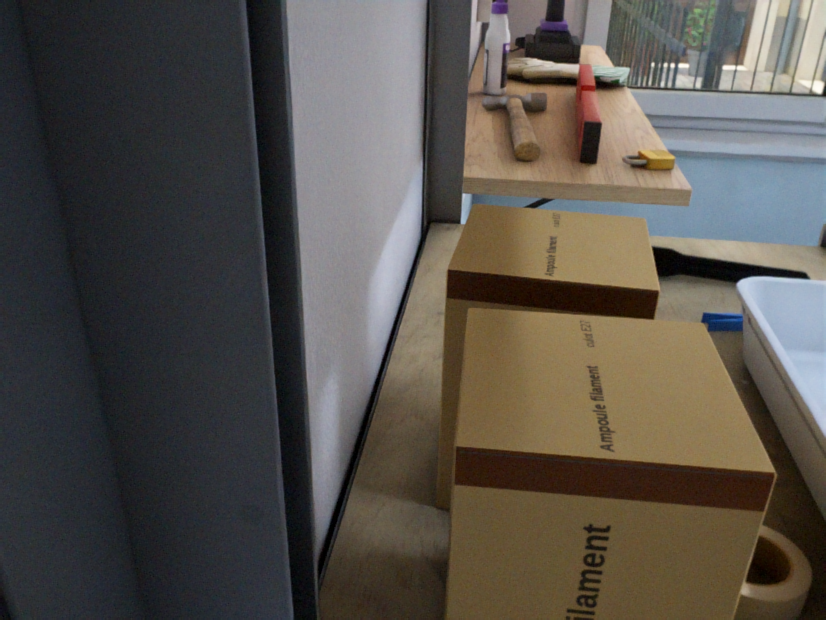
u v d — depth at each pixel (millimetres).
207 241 132
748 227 2117
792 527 415
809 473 432
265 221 154
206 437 153
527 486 240
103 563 157
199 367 145
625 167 953
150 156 127
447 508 422
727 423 250
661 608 257
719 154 2036
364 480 443
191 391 148
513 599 263
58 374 136
